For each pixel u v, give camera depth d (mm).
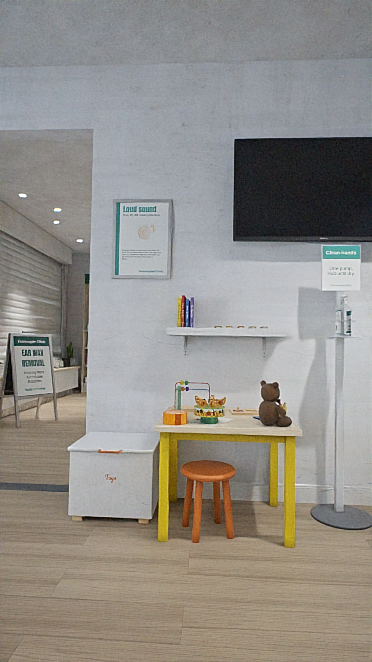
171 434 1800
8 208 4942
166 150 2382
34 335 4428
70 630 1222
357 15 2032
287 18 2058
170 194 2372
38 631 1215
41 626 1237
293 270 2313
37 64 2431
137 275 2353
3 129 2449
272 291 2316
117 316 2366
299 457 2275
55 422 4391
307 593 1425
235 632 1225
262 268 2324
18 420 4096
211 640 1190
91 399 2359
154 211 2364
